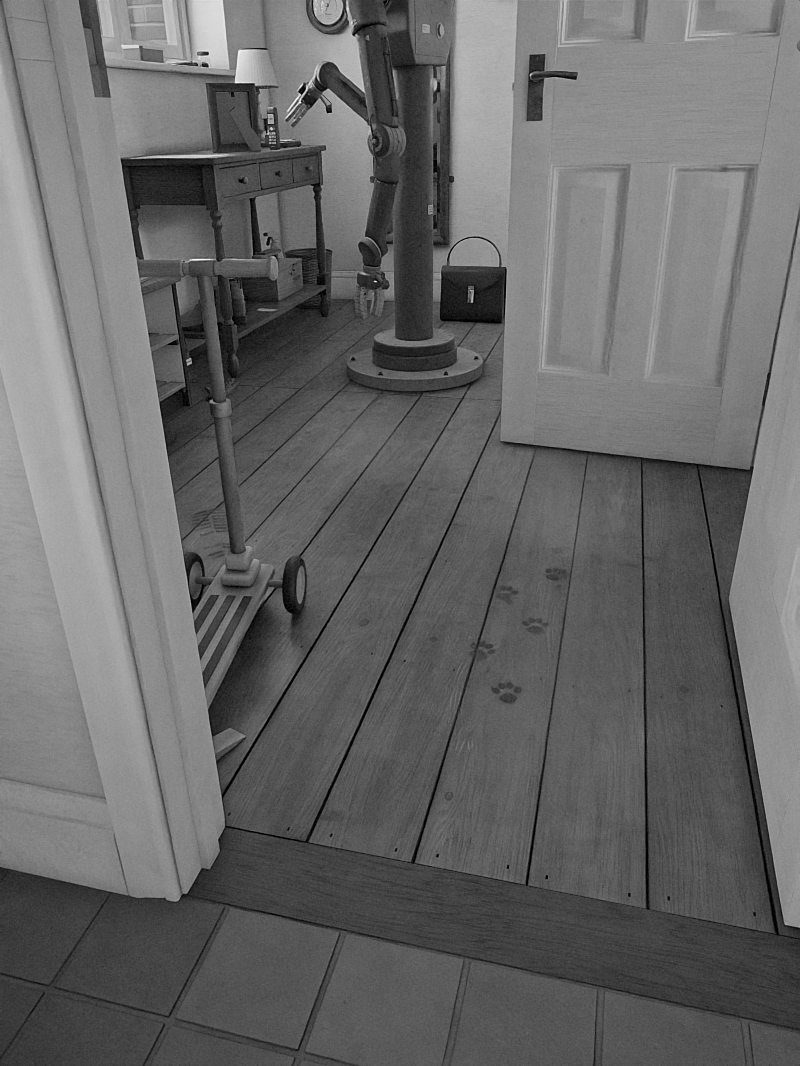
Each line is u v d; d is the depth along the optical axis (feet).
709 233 6.876
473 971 3.231
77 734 3.284
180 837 3.465
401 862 3.708
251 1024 3.058
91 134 2.389
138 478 2.825
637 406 7.701
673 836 3.811
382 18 8.300
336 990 3.171
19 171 2.231
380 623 5.454
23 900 3.568
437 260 14.466
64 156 2.343
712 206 6.782
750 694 4.523
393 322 13.368
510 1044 2.975
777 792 3.695
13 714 3.329
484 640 5.255
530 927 3.399
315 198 12.947
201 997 3.156
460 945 3.332
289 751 4.370
